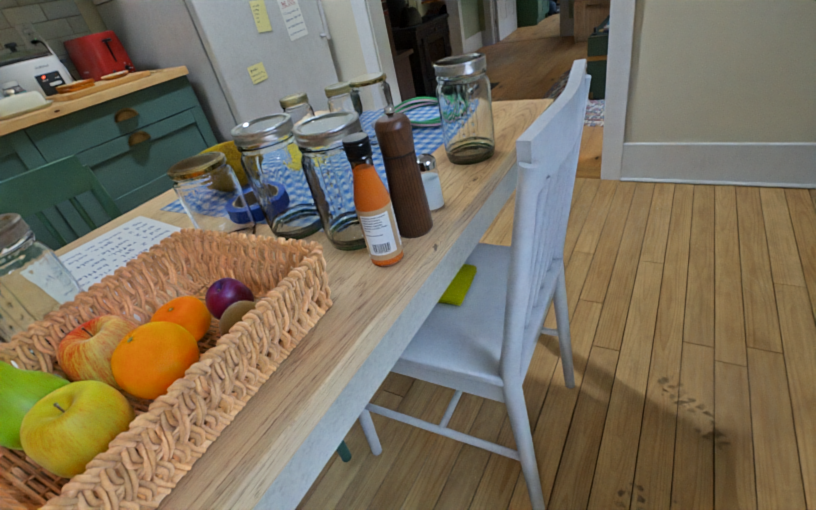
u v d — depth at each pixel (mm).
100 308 501
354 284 544
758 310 1319
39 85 1694
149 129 1827
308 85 2342
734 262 1511
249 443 376
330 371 428
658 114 1916
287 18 2158
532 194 513
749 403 1087
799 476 932
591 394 1194
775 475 942
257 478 357
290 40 2195
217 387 372
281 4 2116
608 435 1089
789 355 1174
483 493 1031
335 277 565
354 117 541
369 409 1050
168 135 1906
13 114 1472
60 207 1595
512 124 917
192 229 577
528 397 1225
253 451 369
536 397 1220
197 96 2074
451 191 709
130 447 308
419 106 1162
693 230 1704
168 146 1912
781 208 1710
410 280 535
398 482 1095
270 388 425
